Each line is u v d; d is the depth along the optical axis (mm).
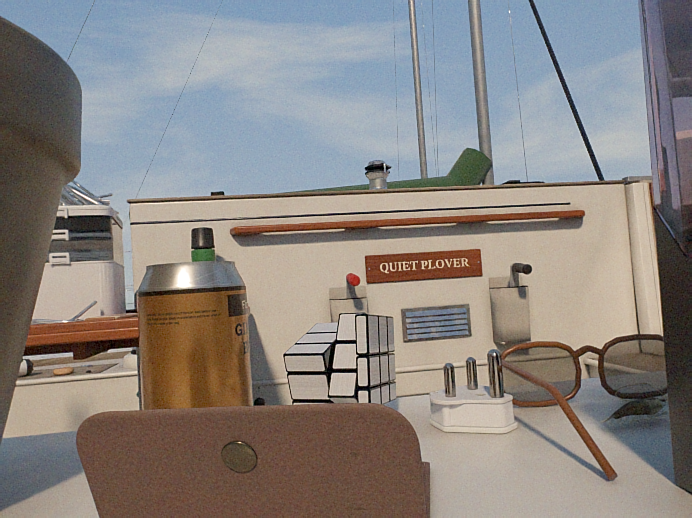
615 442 293
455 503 229
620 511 211
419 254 1964
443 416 335
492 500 229
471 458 283
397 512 182
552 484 242
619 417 316
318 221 1921
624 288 2093
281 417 175
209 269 322
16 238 243
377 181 2214
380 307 1939
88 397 2495
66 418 2476
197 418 179
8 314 247
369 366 319
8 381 260
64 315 1236
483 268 2008
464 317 1972
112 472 190
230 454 180
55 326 1016
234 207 1878
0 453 353
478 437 319
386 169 2243
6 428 2435
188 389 308
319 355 328
